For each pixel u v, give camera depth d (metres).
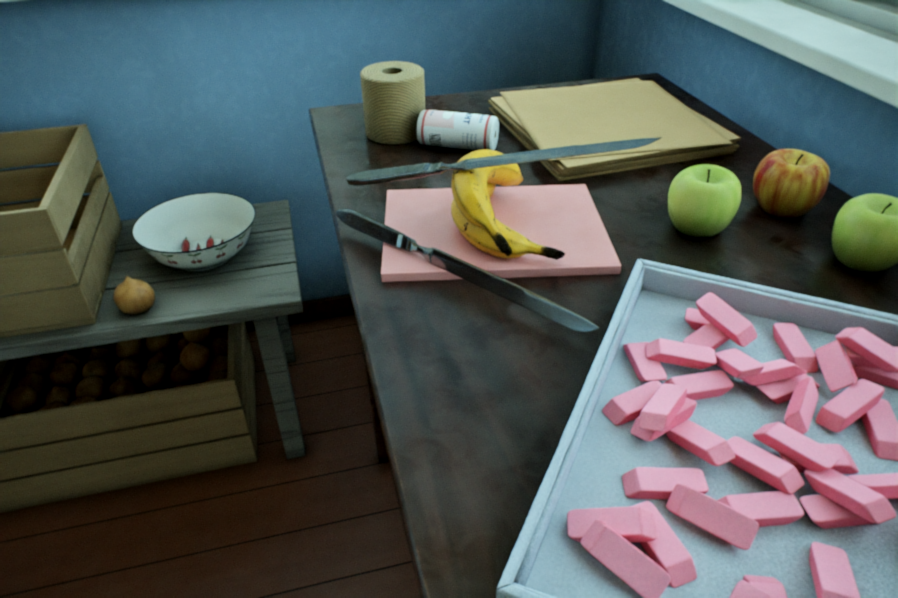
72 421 1.226
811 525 0.409
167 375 1.416
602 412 0.487
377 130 0.879
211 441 1.345
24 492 1.296
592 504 0.423
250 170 1.519
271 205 1.440
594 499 0.426
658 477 0.428
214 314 1.136
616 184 0.787
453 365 0.537
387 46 1.435
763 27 0.876
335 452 1.427
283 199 1.581
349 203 0.757
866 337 0.506
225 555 1.234
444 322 0.582
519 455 0.462
